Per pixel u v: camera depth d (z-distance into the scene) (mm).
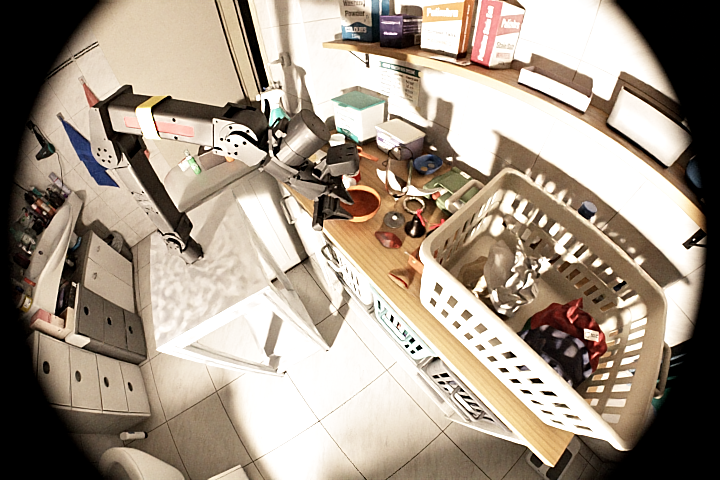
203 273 520
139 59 905
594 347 261
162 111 229
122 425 765
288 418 988
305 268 1538
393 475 791
